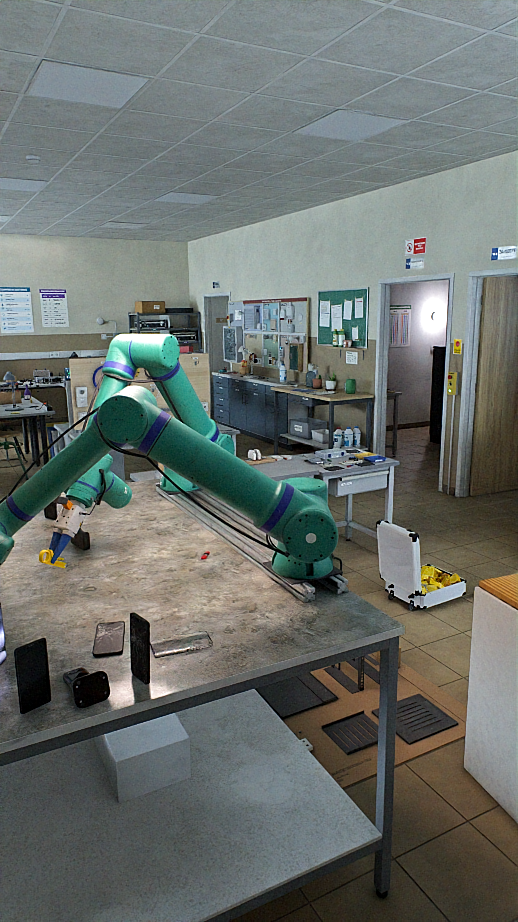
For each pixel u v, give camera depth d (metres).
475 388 5.937
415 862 2.083
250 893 1.719
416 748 2.612
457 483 6.102
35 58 3.191
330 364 7.766
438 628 3.600
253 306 9.007
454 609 3.826
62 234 10.023
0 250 9.848
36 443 7.535
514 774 2.224
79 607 1.905
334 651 1.668
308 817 1.971
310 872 1.796
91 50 3.100
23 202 7.185
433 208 5.994
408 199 6.271
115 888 1.740
